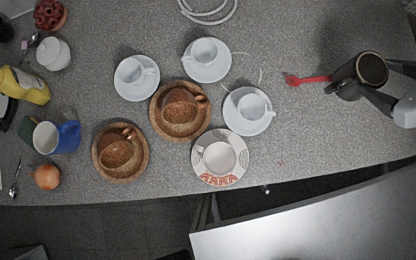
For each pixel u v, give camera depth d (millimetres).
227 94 563
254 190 1432
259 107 521
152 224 1420
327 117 558
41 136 489
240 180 549
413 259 541
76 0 585
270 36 573
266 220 556
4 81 411
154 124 537
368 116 557
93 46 574
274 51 570
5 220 1418
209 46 524
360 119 557
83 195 547
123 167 542
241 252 550
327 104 560
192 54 503
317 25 575
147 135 557
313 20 576
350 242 549
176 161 553
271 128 557
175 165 552
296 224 554
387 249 546
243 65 568
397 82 563
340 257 547
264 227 555
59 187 549
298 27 574
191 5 580
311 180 1434
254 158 552
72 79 568
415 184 558
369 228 551
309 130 556
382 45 571
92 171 552
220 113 560
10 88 425
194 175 550
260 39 572
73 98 565
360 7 579
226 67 553
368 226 552
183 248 1409
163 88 542
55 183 510
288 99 561
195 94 550
